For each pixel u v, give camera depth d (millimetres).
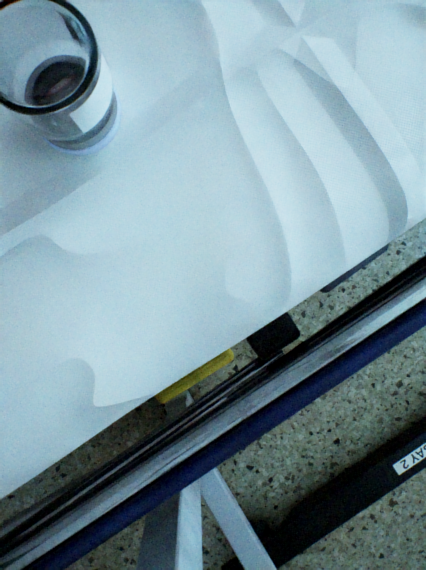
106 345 179
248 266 181
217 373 845
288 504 851
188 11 181
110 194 180
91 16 180
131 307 179
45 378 178
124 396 188
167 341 183
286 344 368
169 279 179
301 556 852
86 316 178
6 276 179
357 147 182
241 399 324
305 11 183
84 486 376
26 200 179
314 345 327
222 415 322
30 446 183
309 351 326
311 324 851
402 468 779
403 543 859
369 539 857
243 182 181
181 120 181
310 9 183
